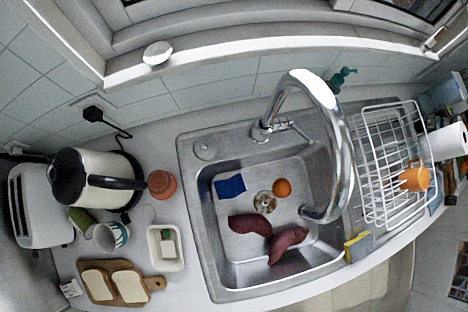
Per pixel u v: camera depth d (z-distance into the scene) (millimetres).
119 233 399
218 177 665
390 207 472
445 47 266
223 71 371
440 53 306
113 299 388
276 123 442
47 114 300
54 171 259
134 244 463
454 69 390
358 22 302
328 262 449
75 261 445
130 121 485
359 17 285
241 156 504
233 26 306
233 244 622
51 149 476
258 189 656
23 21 94
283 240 553
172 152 510
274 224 633
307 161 645
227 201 650
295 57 359
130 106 409
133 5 234
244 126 518
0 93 158
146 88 360
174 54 296
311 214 225
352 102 529
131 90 349
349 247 420
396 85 550
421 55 310
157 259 443
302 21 310
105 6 210
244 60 347
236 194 628
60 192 271
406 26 290
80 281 431
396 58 369
